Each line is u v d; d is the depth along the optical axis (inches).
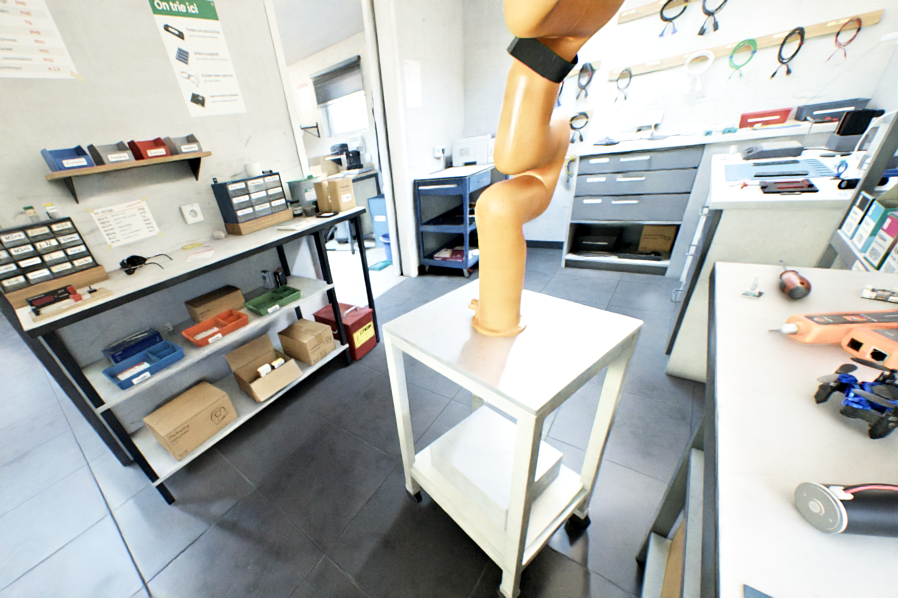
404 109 102.29
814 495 9.14
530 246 134.80
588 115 104.54
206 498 55.27
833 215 42.66
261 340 71.68
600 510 44.13
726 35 81.90
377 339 88.84
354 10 115.29
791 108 76.85
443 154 120.16
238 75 64.56
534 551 34.03
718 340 16.51
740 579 8.53
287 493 53.71
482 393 25.50
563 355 25.85
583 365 24.50
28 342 50.33
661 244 101.70
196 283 67.29
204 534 49.83
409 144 107.77
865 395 11.00
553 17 16.22
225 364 76.08
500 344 28.41
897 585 7.99
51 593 45.82
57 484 63.13
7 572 49.45
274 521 49.90
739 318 17.75
